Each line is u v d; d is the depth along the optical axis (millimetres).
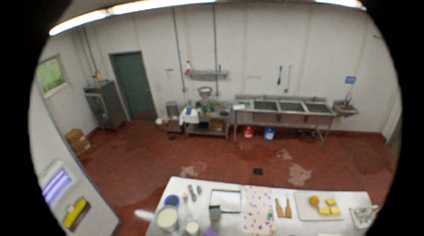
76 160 1612
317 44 3023
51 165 1310
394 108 3196
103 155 3687
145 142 4064
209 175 3113
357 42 2824
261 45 3240
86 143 3843
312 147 3623
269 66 3433
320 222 1459
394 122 3189
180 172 3205
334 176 2892
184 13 3149
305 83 3479
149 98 4581
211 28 3228
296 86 3552
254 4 2867
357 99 3420
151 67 3902
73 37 3527
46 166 1260
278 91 3688
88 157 3631
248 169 3195
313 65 3249
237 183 2931
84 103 4111
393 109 3236
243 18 3032
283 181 2907
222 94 3966
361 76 3144
